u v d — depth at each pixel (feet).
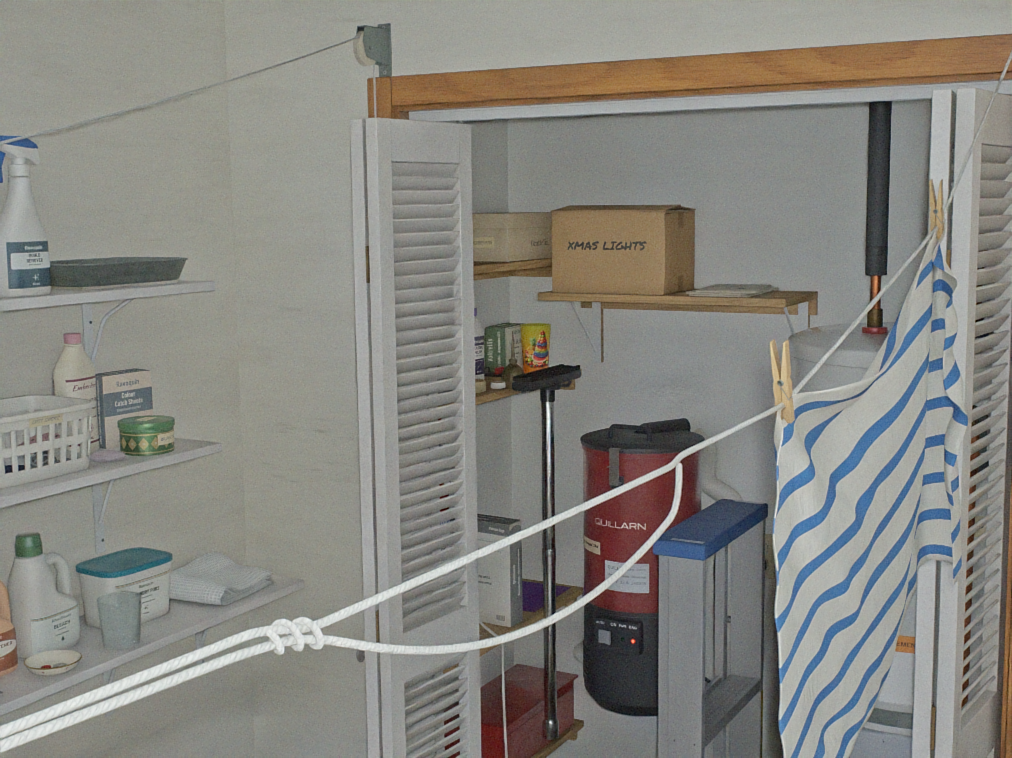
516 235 10.434
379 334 8.131
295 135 9.173
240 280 9.579
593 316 11.234
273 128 9.260
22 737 1.479
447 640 8.896
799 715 3.954
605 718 11.749
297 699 9.815
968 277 6.386
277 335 9.475
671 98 7.915
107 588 8.075
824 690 4.160
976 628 8.208
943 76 7.029
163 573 8.372
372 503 8.333
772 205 10.419
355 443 9.253
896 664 8.329
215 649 1.750
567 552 11.727
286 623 1.858
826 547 3.987
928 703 6.747
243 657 1.783
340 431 9.304
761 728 9.921
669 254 10.171
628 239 10.201
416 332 8.412
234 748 9.884
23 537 7.599
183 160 9.066
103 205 8.451
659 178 10.857
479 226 10.429
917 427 4.837
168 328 9.028
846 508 4.123
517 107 8.430
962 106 6.304
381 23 8.714
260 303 9.515
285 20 9.092
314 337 9.313
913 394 4.770
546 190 11.380
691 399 10.963
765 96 7.633
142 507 8.904
